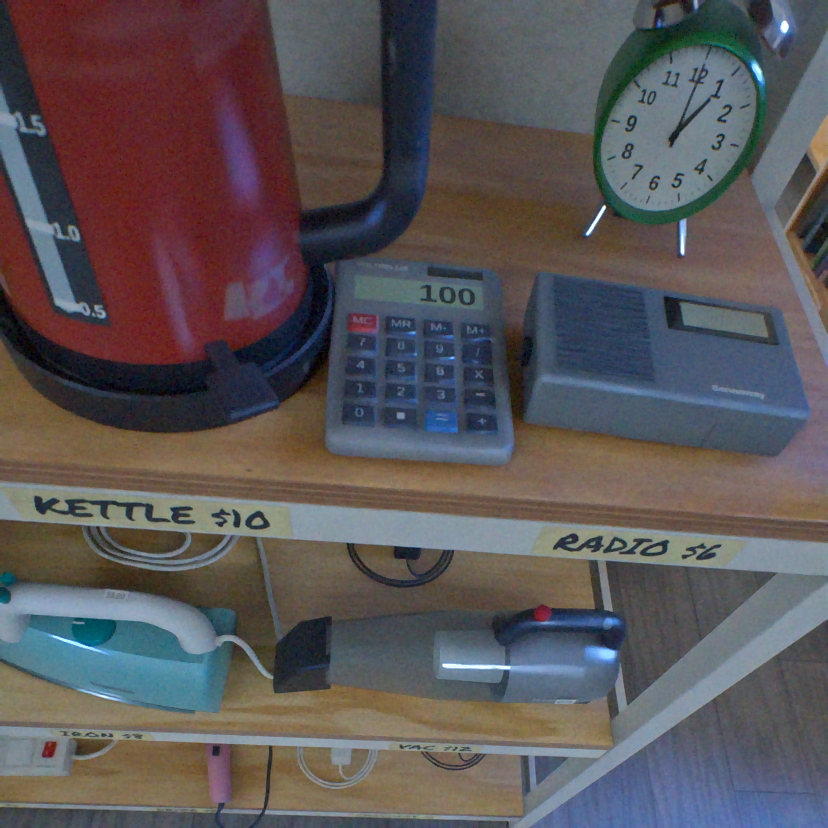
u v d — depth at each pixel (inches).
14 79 7.97
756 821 48.24
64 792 39.44
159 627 24.53
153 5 7.75
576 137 19.15
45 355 12.23
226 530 13.69
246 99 9.25
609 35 18.00
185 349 11.32
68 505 12.97
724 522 13.28
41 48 7.73
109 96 8.21
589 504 12.79
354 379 12.69
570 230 16.94
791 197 89.82
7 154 8.73
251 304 11.34
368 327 13.20
